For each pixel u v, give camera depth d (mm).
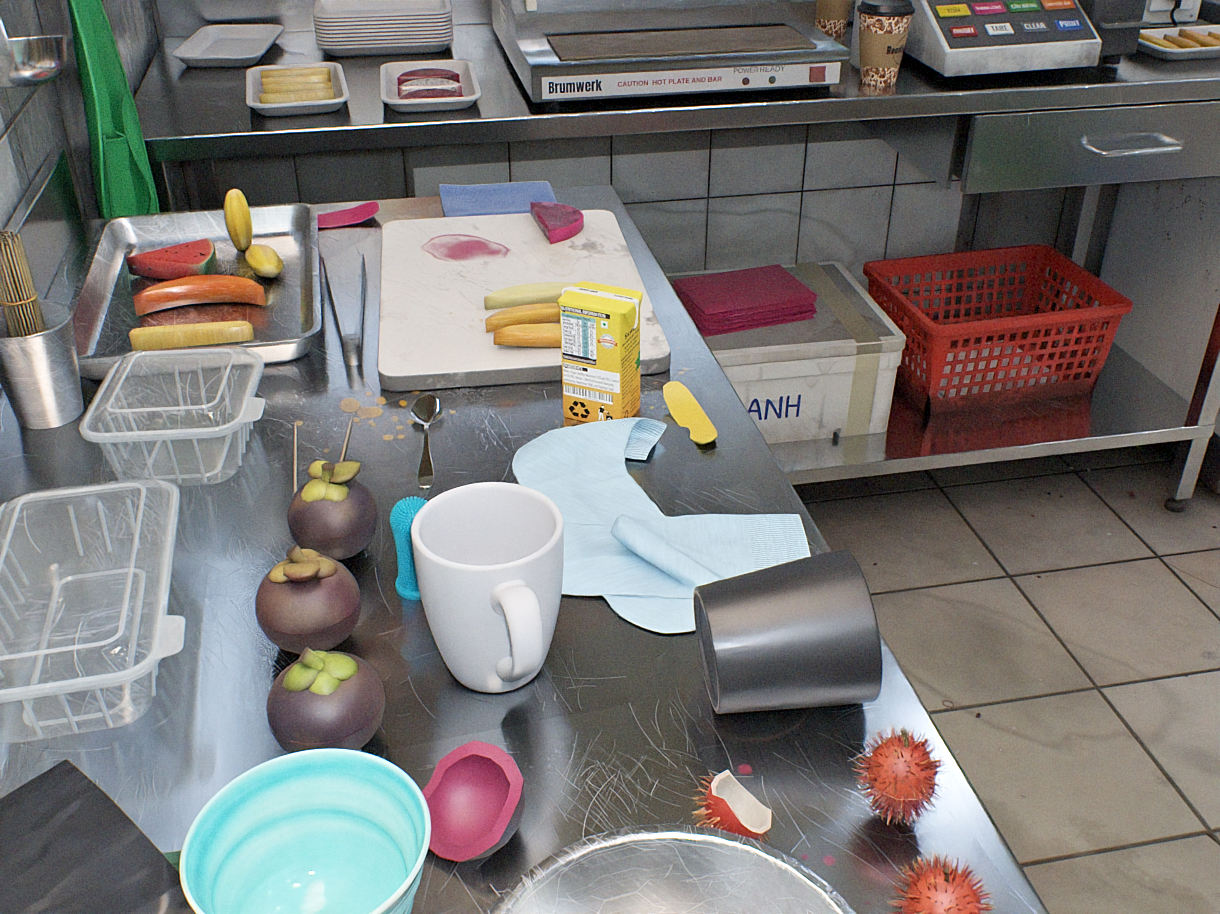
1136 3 1865
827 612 648
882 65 1806
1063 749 1839
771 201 2483
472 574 639
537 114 1696
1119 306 2248
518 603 623
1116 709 1914
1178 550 2274
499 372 1014
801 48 1763
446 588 650
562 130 1708
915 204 2553
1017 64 1834
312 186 2276
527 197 1392
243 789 554
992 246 2644
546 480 891
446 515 701
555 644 740
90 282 1141
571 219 1266
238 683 710
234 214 1232
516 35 1804
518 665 633
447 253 1221
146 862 581
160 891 568
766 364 2117
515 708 692
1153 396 2368
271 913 558
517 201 1382
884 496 2427
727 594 663
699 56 1732
